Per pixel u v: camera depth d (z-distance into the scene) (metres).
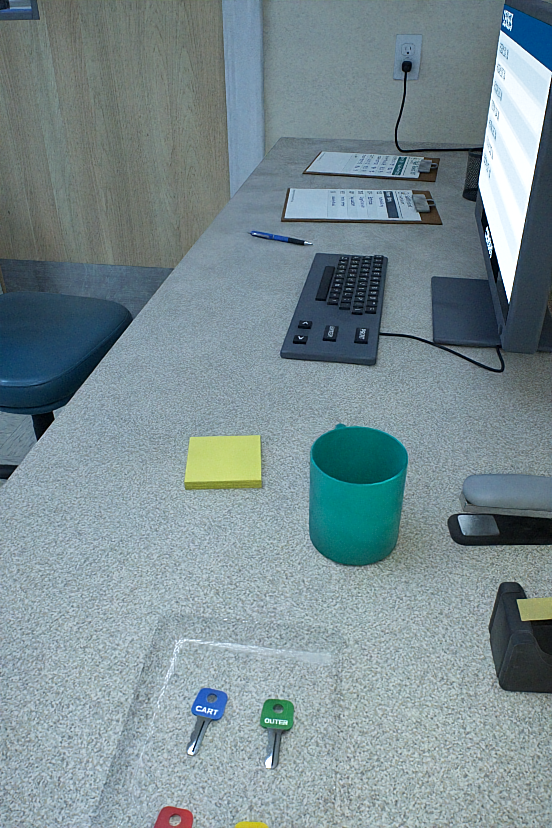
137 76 2.066
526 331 0.735
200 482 0.668
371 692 0.485
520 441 0.736
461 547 0.605
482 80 1.843
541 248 0.683
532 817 0.411
